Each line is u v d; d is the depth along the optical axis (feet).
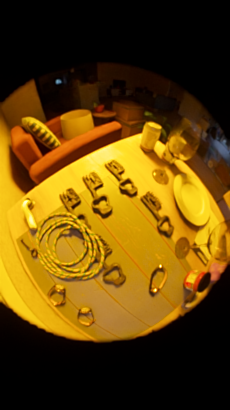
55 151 1.933
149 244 0.773
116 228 0.841
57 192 0.996
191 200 0.902
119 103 3.238
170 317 0.375
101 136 2.276
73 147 2.047
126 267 0.708
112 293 0.615
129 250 0.764
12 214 0.908
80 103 6.576
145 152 1.209
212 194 3.612
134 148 1.238
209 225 0.769
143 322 0.419
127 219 0.868
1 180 1.341
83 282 0.662
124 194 0.962
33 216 0.899
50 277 0.667
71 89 5.516
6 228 0.986
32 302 0.516
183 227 0.808
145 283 0.633
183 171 1.091
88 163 1.134
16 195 1.782
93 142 2.241
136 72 7.081
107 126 2.300
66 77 10.576
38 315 0.403
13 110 2.218
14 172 2.154
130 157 1.164
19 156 1.593
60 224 0.839
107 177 1.042
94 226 0.853
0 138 1.626
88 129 2.697
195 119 7.870
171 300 0.499
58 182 1.044
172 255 0.710
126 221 0.862
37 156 1.913
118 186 0.979
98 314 0.515
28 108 2.754
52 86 9.073
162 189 0.981
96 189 0.990
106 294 0.613
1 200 1.145
